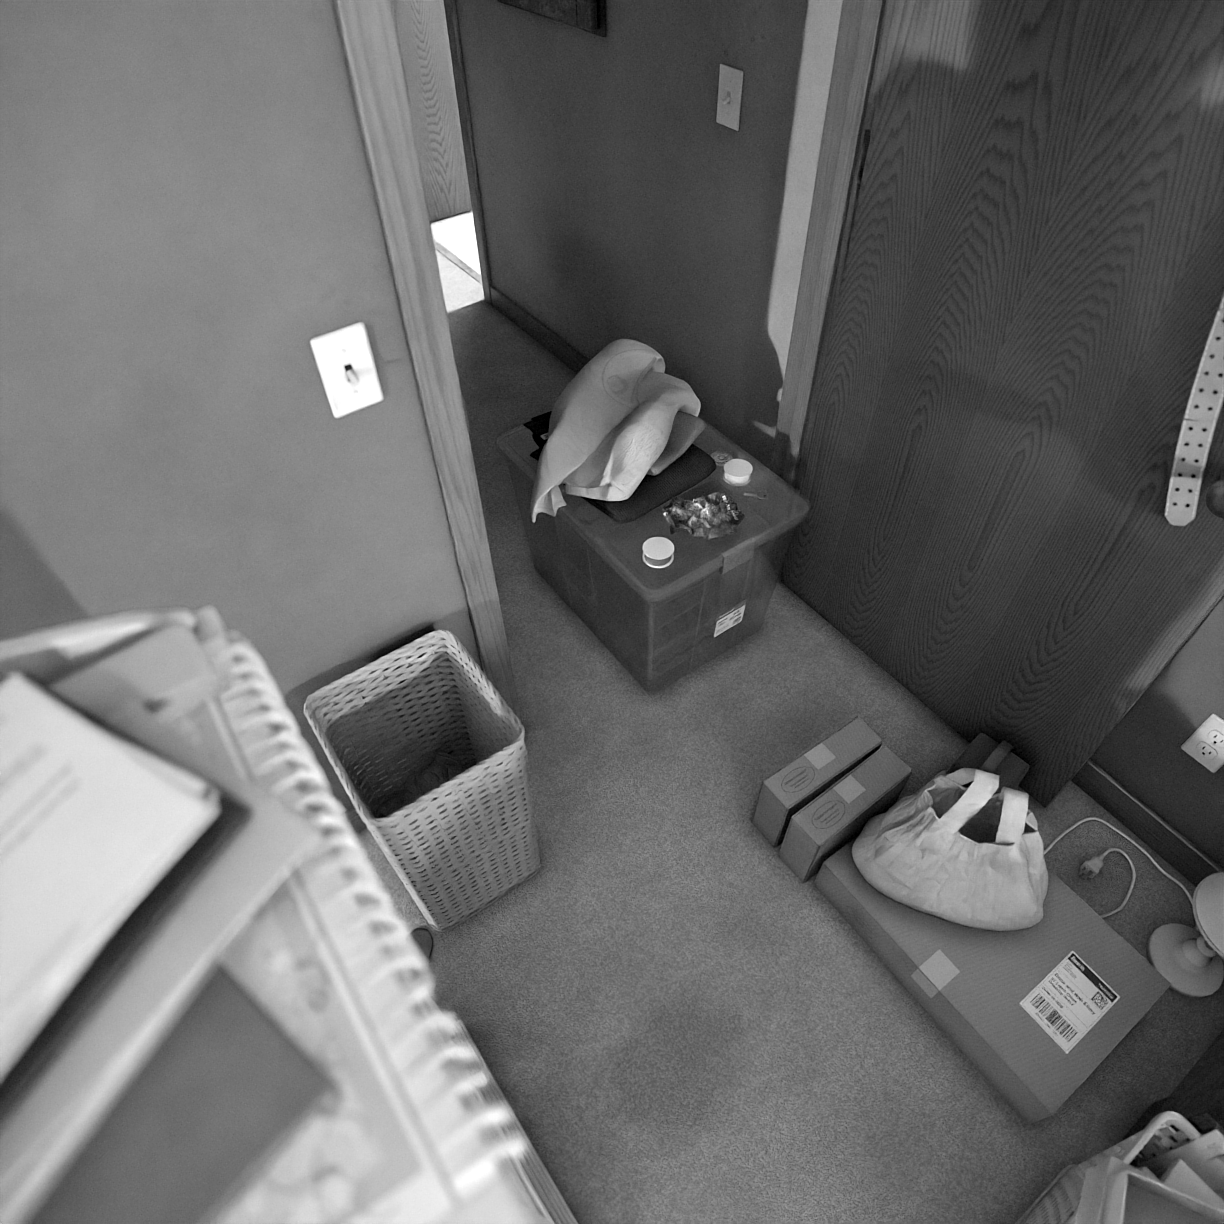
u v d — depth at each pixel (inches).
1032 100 40.74
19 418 32.08
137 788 15.24
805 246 60.92
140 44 26.81
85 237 29.55
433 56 122.60
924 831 50.14
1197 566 45.15
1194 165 36.10
